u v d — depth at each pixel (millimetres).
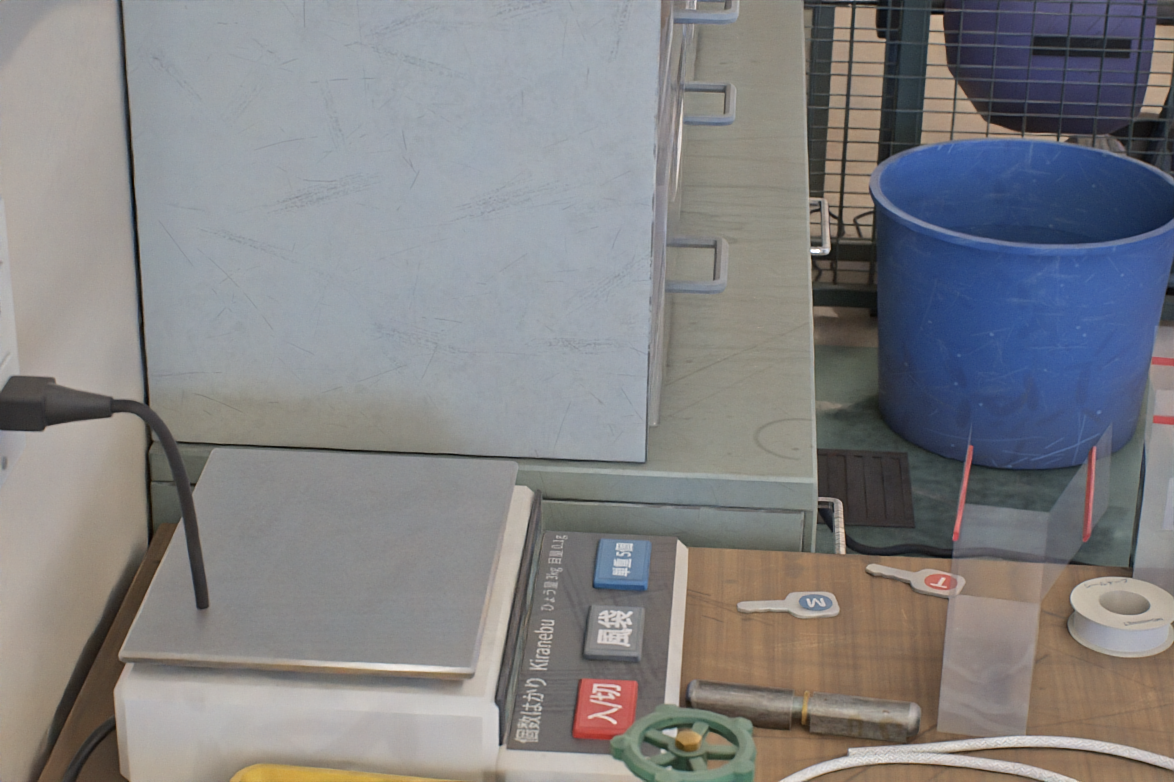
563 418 1334
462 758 1079
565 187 1277
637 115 1258
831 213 4103
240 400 1343
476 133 1268
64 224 1178
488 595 1125
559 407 1331
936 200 3473
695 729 1004
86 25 1202
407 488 1215
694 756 985
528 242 1291
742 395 1424
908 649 1232
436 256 1298
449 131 1268
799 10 2114
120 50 1270
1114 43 3626
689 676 1206
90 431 1244
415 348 1322
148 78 1267
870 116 4565
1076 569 1307
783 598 1276
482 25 1243
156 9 1251
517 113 1261
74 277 1200
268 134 1276
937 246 3176
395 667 1068
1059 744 1152
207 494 1207
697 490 1338
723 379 1443
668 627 1177
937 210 3479
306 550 1158
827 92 4066
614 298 1302
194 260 1309
